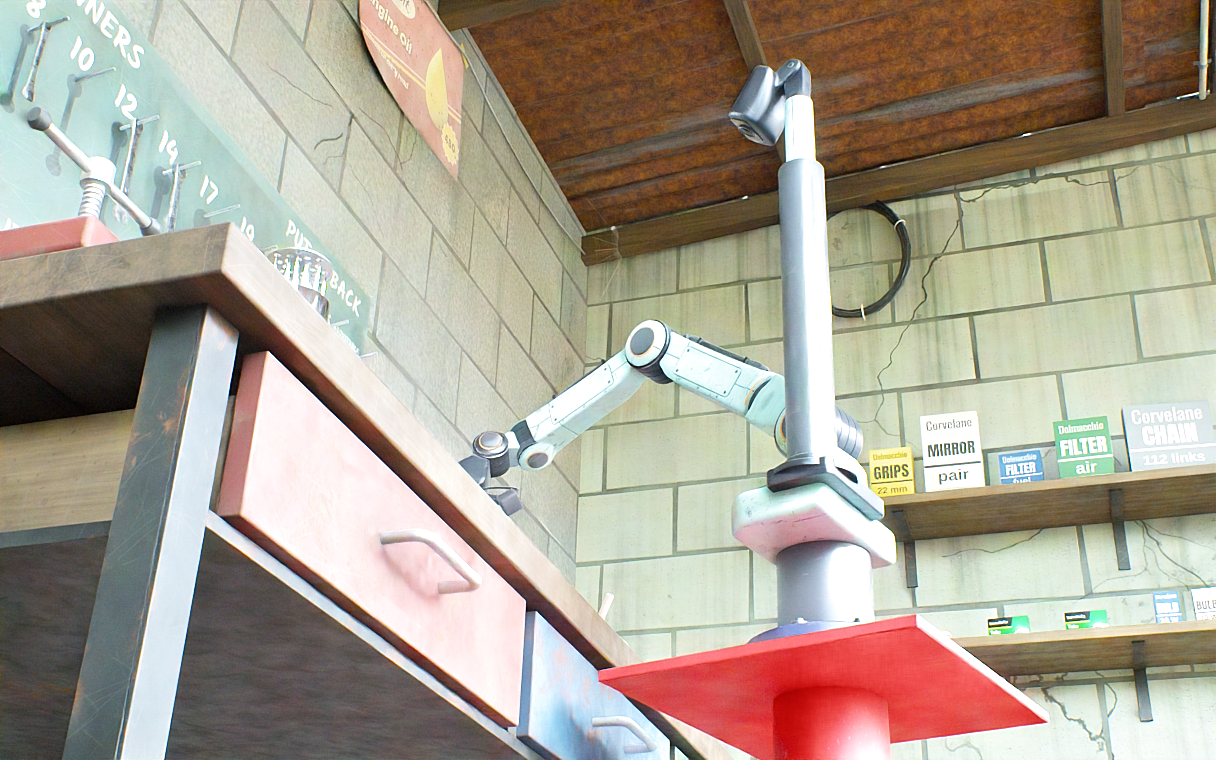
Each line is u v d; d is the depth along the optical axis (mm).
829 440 1510
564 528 3473
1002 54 3433
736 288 3757
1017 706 1498
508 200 3384
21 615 1097
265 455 995
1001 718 1536
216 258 948
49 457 1040
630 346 1854
